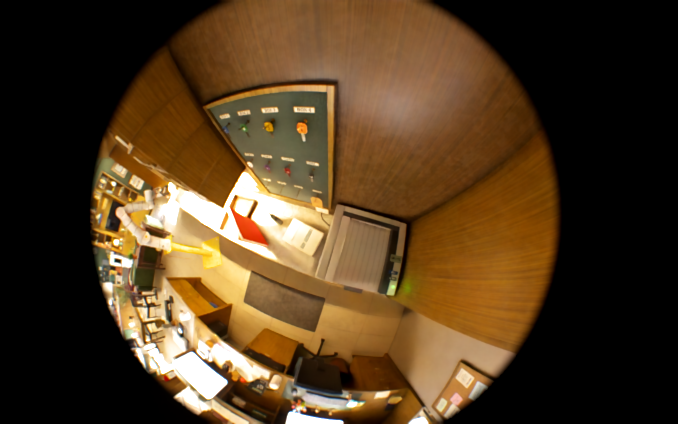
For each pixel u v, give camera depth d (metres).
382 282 0.539
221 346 0.628
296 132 0.315
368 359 1.023
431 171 0.293
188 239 1.765
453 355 0.357
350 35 0.085
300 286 1.555
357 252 0.623
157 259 1.379
